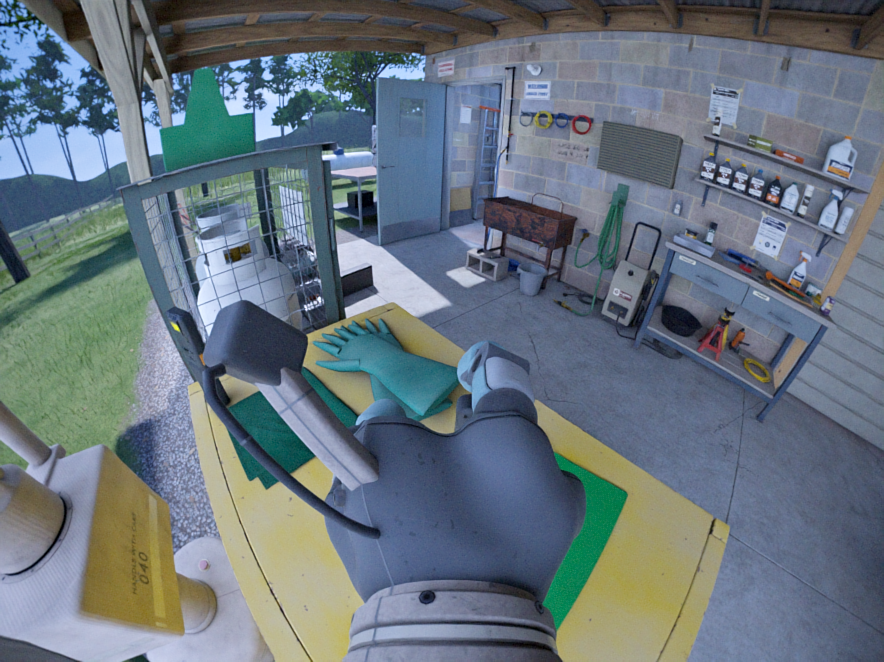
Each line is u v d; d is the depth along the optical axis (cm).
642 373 192.8
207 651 41.2
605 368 197.2
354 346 59.0
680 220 198.0
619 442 145.5
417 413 48.8
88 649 15.6
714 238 180.9
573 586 27.1
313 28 175.9
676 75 147.7
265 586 24.7
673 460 131.9
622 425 155.3
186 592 45.1
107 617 17.8
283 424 45.9
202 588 52.9
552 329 234.7
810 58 75.1
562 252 294.9
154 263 42.3
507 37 226.4
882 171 68.9
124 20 42.3
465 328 230.8
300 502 35.5
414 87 290.5
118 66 45.5
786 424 139.6
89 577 18.9
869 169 74.6
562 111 233.4
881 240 84.7
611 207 232.0
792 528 81.2
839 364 125.3
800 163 102.1
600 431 152.6
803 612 49.7
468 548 6.8
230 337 6.2
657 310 226.3
